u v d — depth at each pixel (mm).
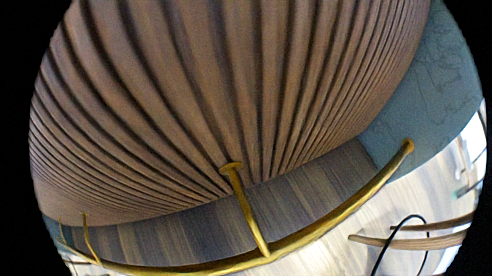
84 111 66
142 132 125
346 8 90
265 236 449
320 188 536
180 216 483
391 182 466
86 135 83
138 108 110
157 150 159
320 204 501
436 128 204
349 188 523
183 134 162
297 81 162
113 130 100
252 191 544
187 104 128
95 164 111
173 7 62
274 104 183
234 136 208
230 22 84
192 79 123
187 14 65
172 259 374
